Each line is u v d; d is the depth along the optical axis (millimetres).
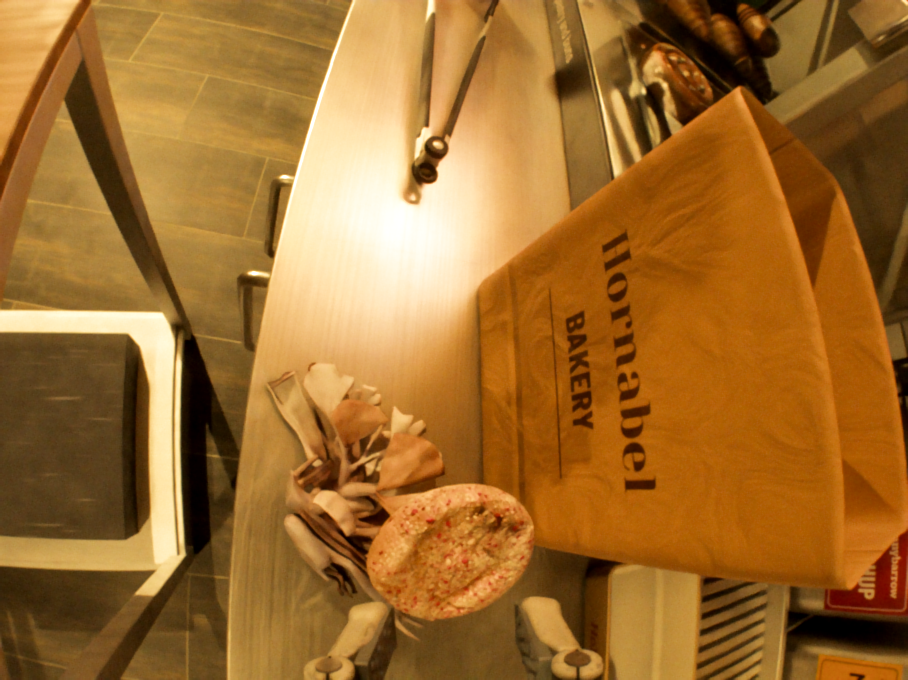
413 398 245
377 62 295
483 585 185
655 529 134
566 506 180
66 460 656
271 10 1375
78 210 959
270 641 182
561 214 332
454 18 348
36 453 630
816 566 82
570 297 194
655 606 279
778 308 104
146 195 1055
